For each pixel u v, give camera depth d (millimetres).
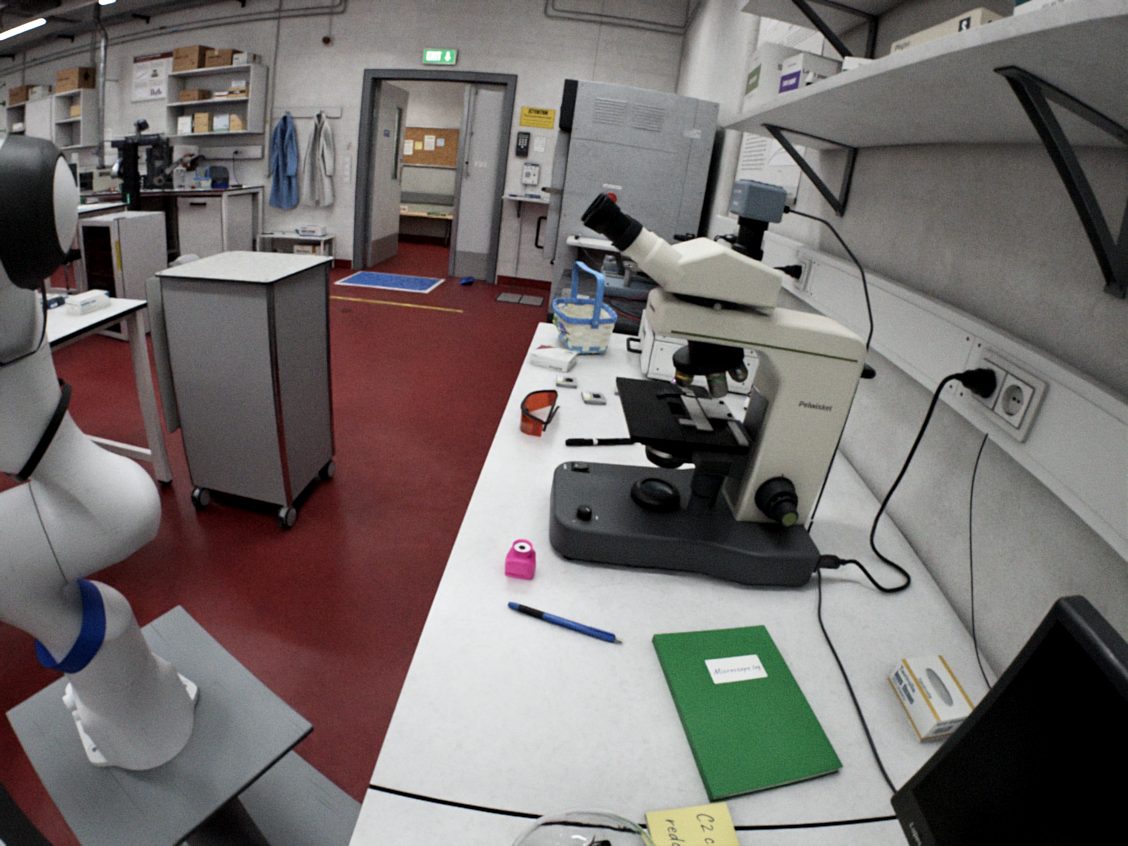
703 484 630
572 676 544
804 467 700
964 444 731
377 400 2797
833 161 1304
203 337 1505
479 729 471
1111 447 391
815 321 646
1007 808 196
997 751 218
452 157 7311
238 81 4576
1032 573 541
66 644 398
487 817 389
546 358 1366
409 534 1864
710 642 592
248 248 5393
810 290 1257
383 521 1906
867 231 1112
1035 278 590
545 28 4512
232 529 1717
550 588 666
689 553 695
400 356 3416
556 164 2756
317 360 1831
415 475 2209
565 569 703
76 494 382
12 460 323
